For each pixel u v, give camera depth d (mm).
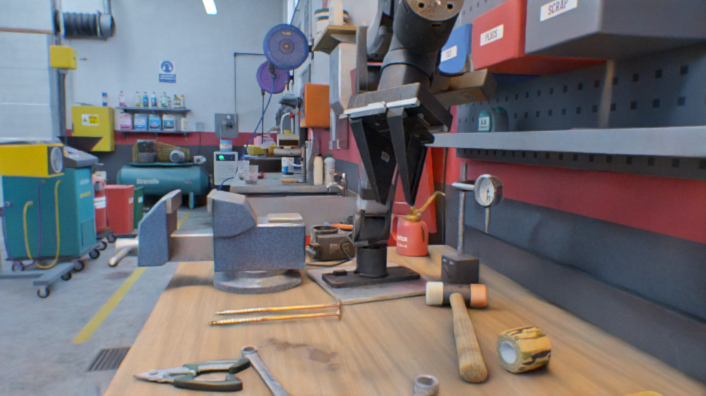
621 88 679
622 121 677
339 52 2328
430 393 520
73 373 2379
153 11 7950
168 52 8073
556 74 823
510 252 984
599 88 722
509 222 1044
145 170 7712
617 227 735
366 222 880
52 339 2773
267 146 3154
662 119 611
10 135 7628
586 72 749
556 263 841
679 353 595
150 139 8172
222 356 615
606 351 648
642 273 688
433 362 608
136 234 5676
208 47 8199
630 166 664
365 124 522
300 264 909
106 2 7538
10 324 2983
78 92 7851
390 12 531
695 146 444
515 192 1019
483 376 554
